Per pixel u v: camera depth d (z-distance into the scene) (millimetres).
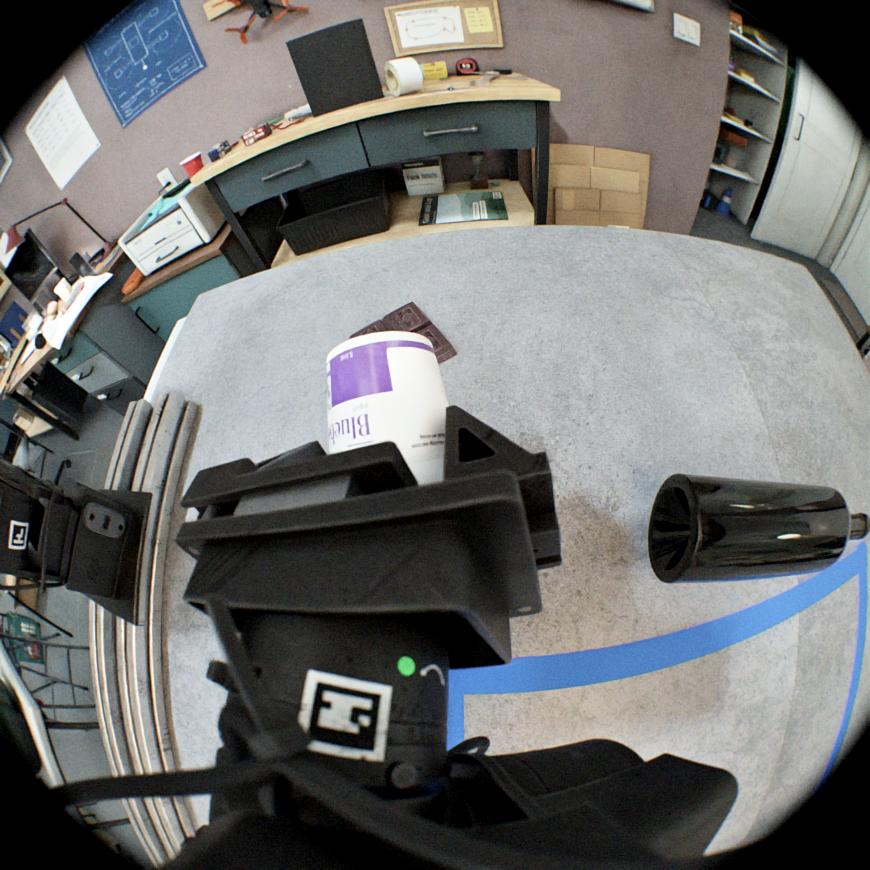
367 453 83
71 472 1405
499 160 971
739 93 692
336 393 140
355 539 69
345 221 872
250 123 734
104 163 603
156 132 612
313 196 978
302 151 586
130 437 309
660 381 276
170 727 189
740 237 1353
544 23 436
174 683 214
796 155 606
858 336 879
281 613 62
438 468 132
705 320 297
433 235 420
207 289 905
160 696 201
